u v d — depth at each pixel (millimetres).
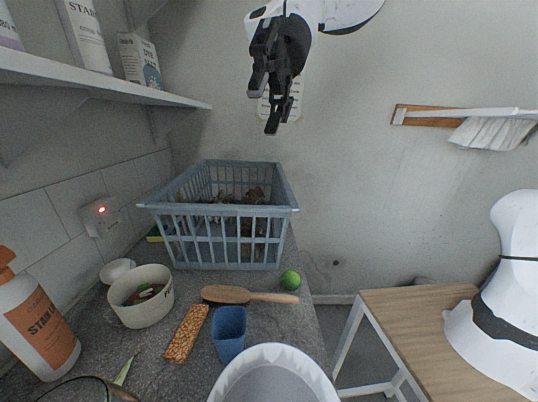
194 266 569
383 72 821
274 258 635
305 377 337
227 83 821
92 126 505
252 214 473
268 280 554
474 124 714
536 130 703
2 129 297
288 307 477
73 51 353
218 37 751
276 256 603
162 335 402
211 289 473
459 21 752
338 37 763
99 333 400
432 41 778
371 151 973
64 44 428
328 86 838
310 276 1364
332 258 1293
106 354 366
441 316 519
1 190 331
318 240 1220
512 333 360
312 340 408
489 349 393
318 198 1085
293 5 280
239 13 721
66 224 437
